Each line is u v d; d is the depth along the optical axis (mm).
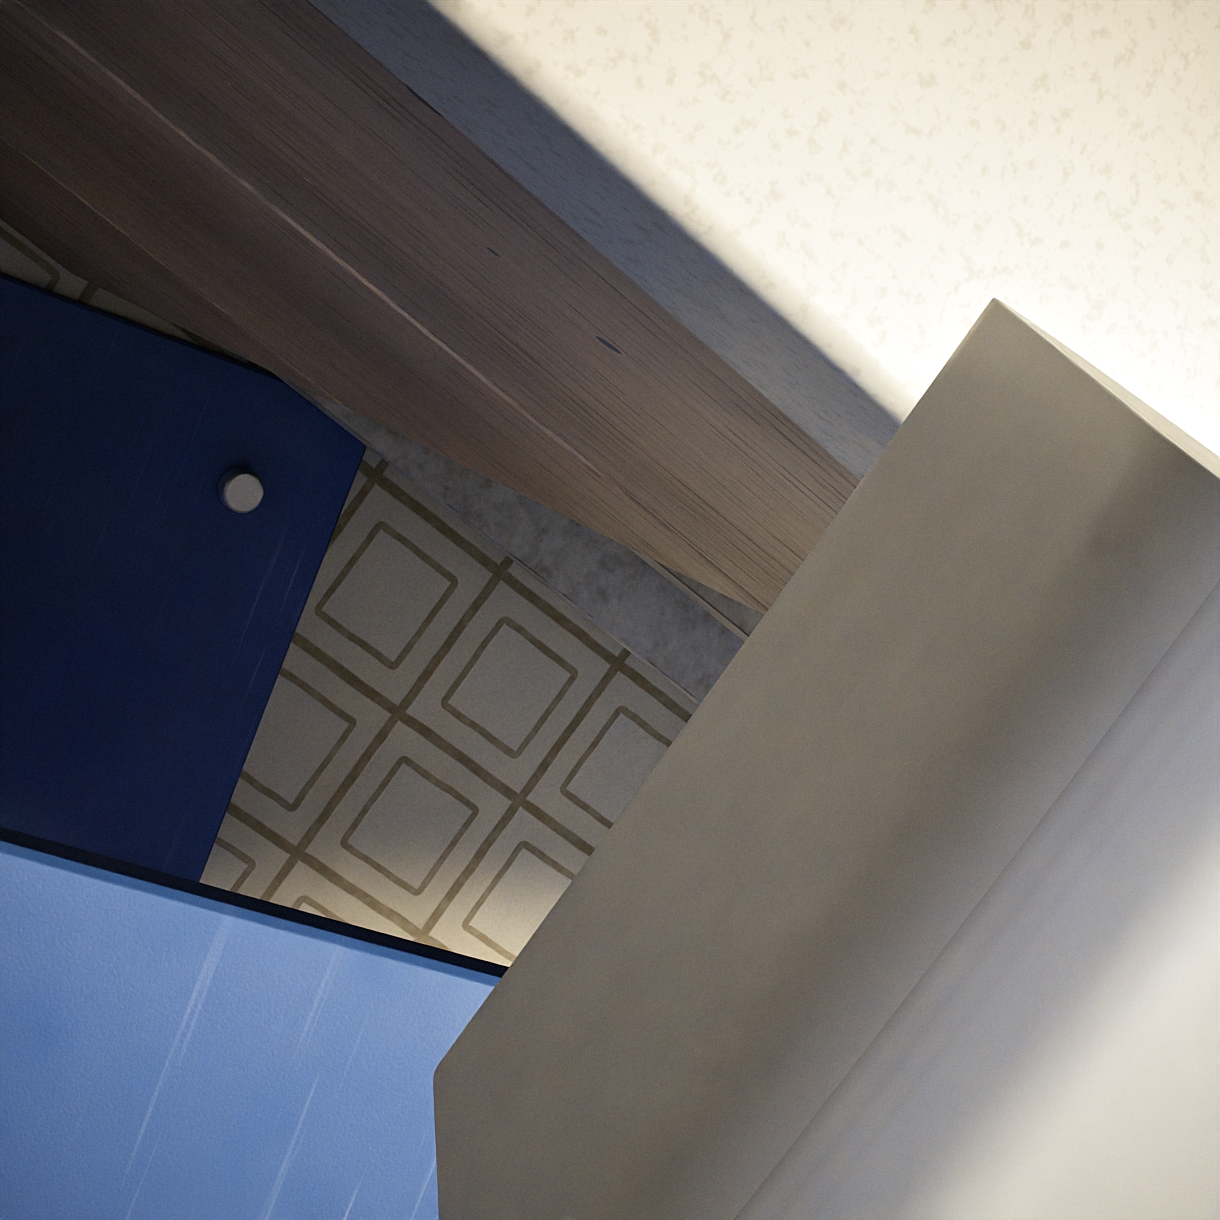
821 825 98
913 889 91
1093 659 89
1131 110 251
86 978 433
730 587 561
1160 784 87
